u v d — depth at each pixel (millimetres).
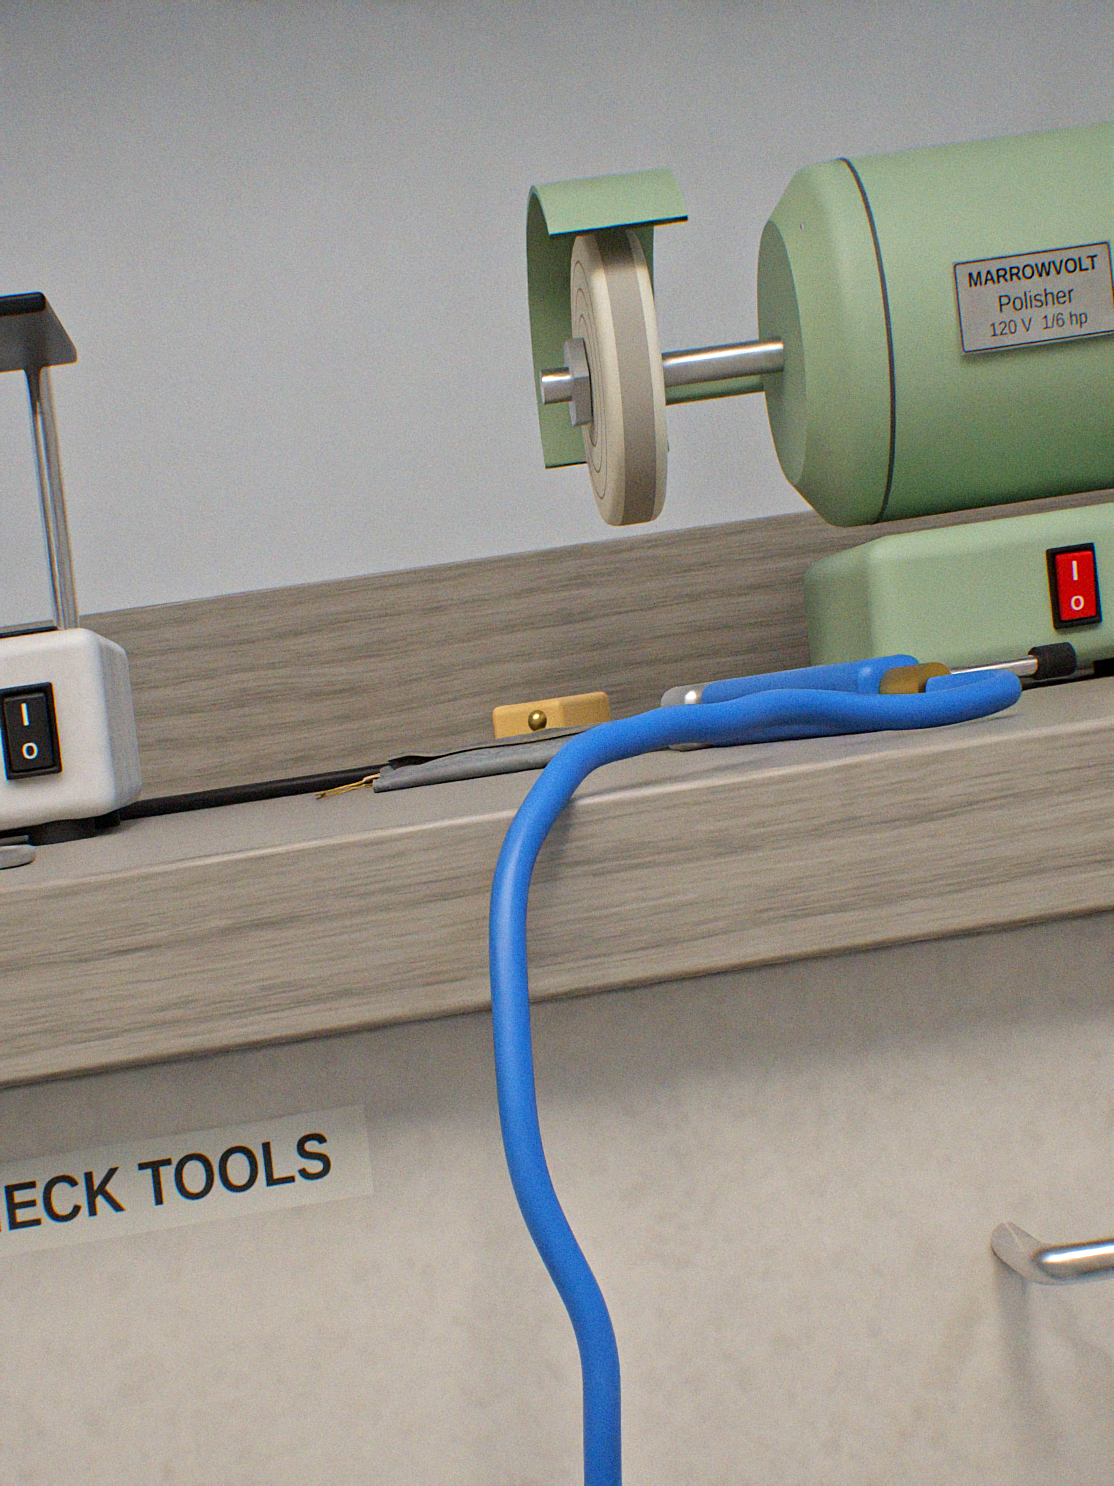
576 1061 621
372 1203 616
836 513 1046
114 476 1233
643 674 1236
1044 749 608
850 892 604
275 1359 615
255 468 1239
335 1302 616
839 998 626
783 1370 626
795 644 1242
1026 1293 631
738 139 1258
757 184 1259
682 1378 623
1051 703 780
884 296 998
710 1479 624
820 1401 626
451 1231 618
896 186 1017
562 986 598
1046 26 1272
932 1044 628
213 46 1236
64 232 1230
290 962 592
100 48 1231
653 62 1255
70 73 1230
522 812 585
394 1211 617
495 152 1248
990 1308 630
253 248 1238
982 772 607
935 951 628
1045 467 1035
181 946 590
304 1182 615
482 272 1248
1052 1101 631
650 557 1236
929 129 1267
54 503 1004
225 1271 613
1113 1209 633
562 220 1001
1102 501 1255
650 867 600
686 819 600
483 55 1247
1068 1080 631
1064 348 1007
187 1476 613
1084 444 1028
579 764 597
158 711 1215
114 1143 611
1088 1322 632
